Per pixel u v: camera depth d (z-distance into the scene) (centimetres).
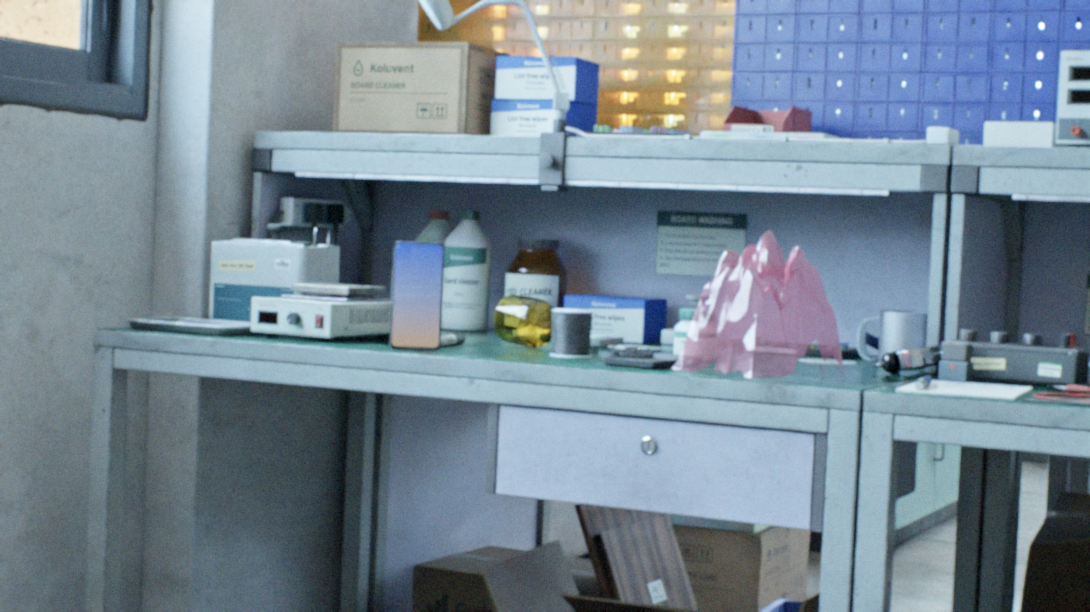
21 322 291.6
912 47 315.2
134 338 283.4
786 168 280.2
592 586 352.1
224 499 325.7
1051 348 252.0
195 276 316.7
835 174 276.9
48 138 294.8
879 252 310.2
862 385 241.2
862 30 319.0
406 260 269.1
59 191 297.9
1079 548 311.6
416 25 377.2
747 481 240.7
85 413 307.0
